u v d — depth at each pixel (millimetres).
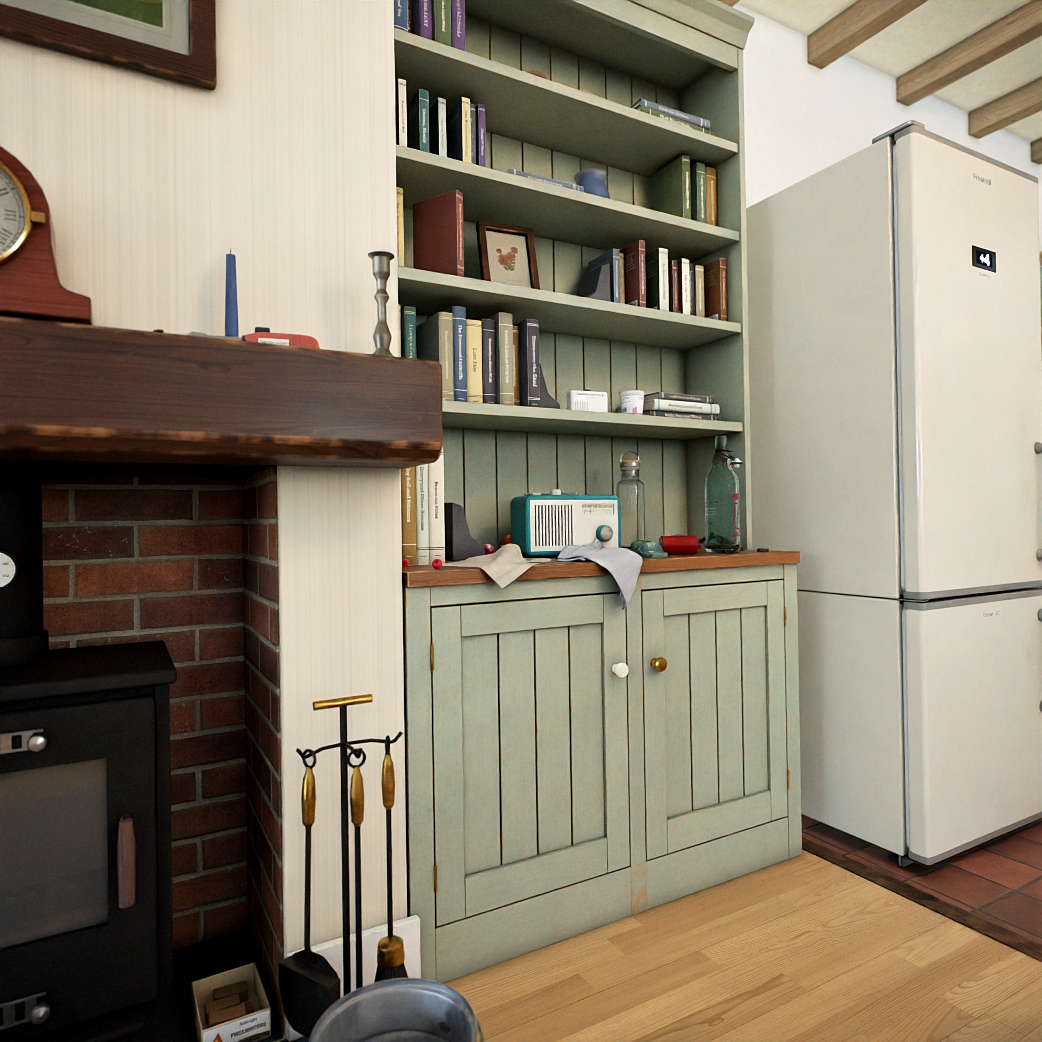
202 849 1524
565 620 1525
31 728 1045
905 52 2663
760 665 1823
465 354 1648
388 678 1332
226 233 1203
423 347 1698
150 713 1121
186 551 1517
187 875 1509
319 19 1285
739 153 2012
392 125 1350
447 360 1621
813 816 2011
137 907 1108
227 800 1550
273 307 1239
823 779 1981
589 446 2034
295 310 1257
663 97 2188
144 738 1116
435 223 1629
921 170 1751
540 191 1693
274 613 1263
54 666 1175
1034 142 3308
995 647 1885
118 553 1455
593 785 1564
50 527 1398
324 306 1282
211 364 1022
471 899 1408
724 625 1763
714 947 1479
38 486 1244
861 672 1876
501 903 1440
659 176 2084
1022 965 1404
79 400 942
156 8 1146
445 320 1620
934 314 1770
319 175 1281
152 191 1149
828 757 1966
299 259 1262
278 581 1248
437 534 1586
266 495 1318
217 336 1120
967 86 2881
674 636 1684
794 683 1873
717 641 1751
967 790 1812
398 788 1338
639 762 1617
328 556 1280
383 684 1327
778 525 2106
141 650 1313
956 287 1819
